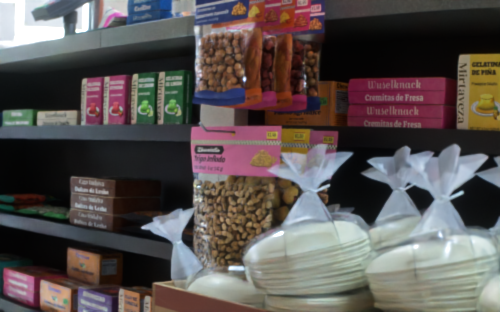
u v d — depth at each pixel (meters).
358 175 1.528
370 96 1.265
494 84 1.088
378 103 1.255
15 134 2.129
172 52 1.836
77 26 5.282
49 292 2.091
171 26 1.585
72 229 1.929
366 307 0.836
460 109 1.138
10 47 2.116
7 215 2.188
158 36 1.619
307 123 1.376
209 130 1.209
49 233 2.015
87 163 2.258
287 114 1.410
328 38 1.487
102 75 2.179
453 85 1.174
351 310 0.830
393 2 1.171
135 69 2.061
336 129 1.289
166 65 1.962
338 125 1.345
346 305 0.829
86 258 2.092
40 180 2.469
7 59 2.131
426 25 1.250
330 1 1.267
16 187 2.523
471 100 1.121
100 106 1.859
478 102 1.112
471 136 1.095
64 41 1.900
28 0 5.042
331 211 1.587
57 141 2.379
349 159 1.543
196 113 1.682
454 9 1.089
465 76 1.126
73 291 2.011
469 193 1.340
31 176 2.512
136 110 1.749
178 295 0.979
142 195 1.886
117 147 2.141
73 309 2.017
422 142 1.162
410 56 1.414
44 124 2.061
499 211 1.296
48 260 2.457
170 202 1.980
